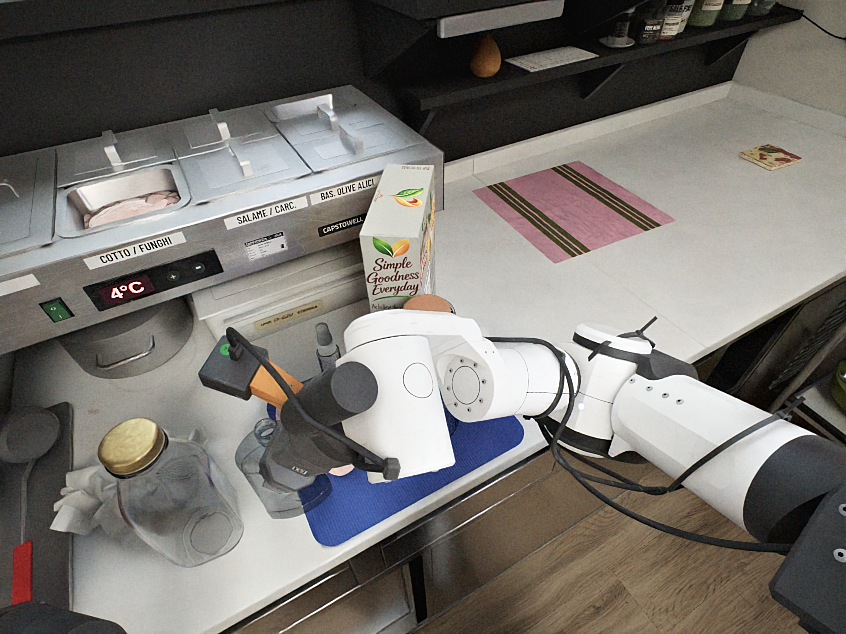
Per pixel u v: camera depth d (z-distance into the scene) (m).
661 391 0.421
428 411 0.324
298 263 0.870
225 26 0.835
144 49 0.799
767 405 1.785
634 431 0.432
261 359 0.338
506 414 0.415
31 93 0.763
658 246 1.043
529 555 1.284
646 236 1.071
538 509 1.023
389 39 0.846
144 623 0.547
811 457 0.310
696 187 1.221
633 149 1.389
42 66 0.749
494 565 1.147
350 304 0.935
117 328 0.744
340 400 0.289
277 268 0.861
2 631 0.224
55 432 0.720
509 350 0.430
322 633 0.942
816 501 0.296
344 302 0.918
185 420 0.748
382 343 0.332
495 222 1.131
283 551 0.600
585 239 1.068
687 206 1.157
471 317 0.898
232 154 0.750
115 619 0.551
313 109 0.952
